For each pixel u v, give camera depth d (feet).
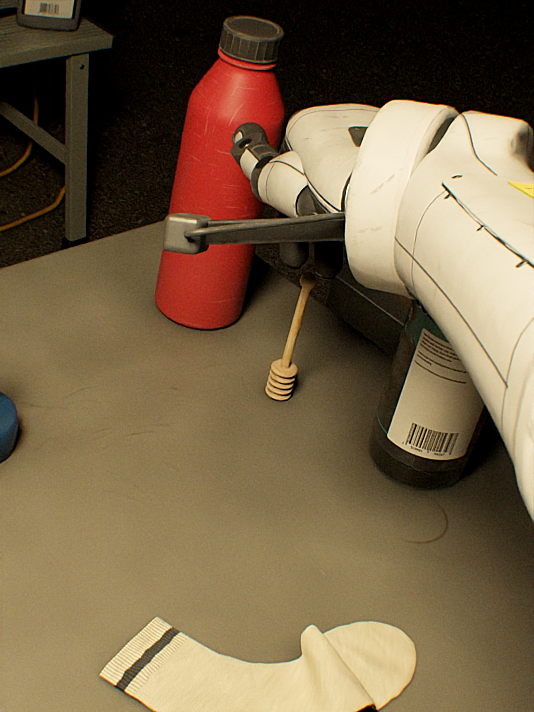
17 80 9.872
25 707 2.086
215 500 2.642
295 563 2.532
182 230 1.805
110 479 2.629
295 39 11.869
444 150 1.558
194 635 2.314
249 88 2.777
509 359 0.954
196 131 2.845
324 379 3.087
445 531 2.705
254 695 2.210
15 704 2.086
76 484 2.593
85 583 2.366
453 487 2.837
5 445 2.574
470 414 2.666
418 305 2.741
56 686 2.141
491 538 2.714
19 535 2.434
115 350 3.012
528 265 1.041
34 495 2.538
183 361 3.031
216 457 2.760
